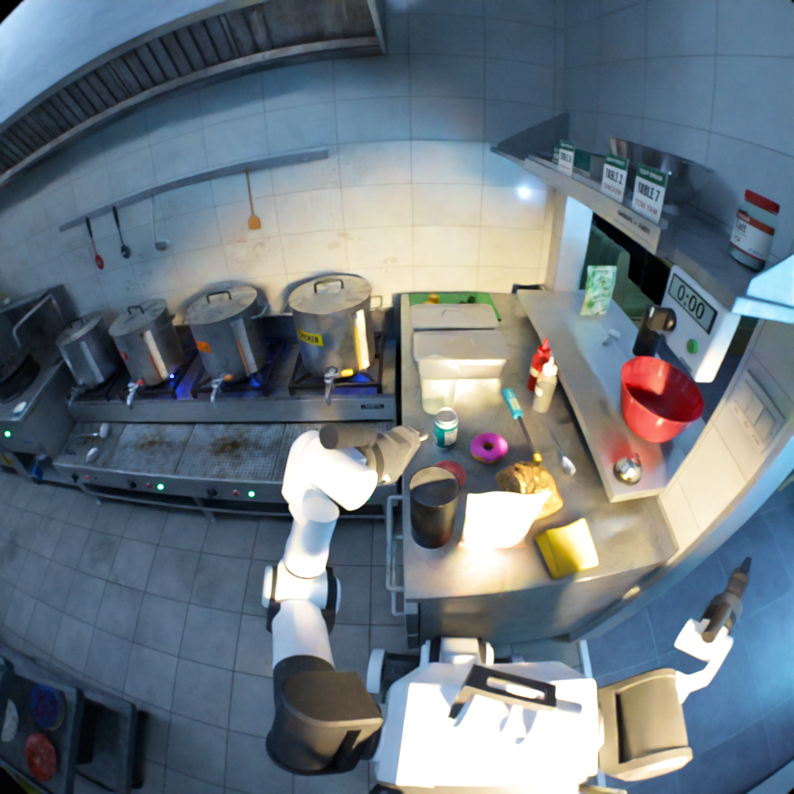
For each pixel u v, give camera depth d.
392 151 1.358
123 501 1.869
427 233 1.615
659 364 1.009
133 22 0.303
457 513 0.934
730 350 2.881
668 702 0.274
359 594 1.566
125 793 0.537
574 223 1.422
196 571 1.593
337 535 1.801
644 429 0.899
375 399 1.657
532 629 1.106
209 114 1.155
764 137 0.347
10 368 1.523
